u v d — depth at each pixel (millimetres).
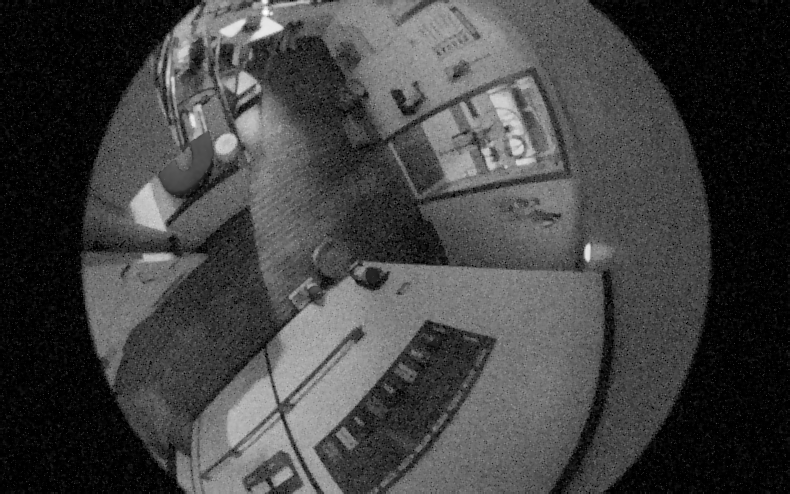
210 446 386
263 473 284
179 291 873
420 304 952
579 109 440
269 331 1418
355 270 1405
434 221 2590
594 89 187
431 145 2864
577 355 350
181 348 801
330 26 1230
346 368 794
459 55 1035
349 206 1966
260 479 250
